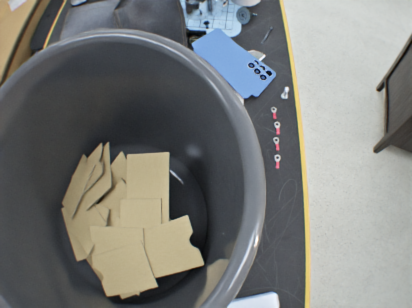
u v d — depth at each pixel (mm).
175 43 312
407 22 1734
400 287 1165
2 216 322
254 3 637
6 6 1303
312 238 1264
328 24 1651
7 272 269
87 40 320
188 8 596
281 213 501
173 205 498
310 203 1313
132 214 394
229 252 265
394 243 1244
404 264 1205
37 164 409
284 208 503
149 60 336
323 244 1255
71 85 371
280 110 561
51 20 1297
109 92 399
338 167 1367
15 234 338
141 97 402
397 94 1214
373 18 1703
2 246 293
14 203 358
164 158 392
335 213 1298
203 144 389
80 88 381
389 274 1194
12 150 351
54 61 327
